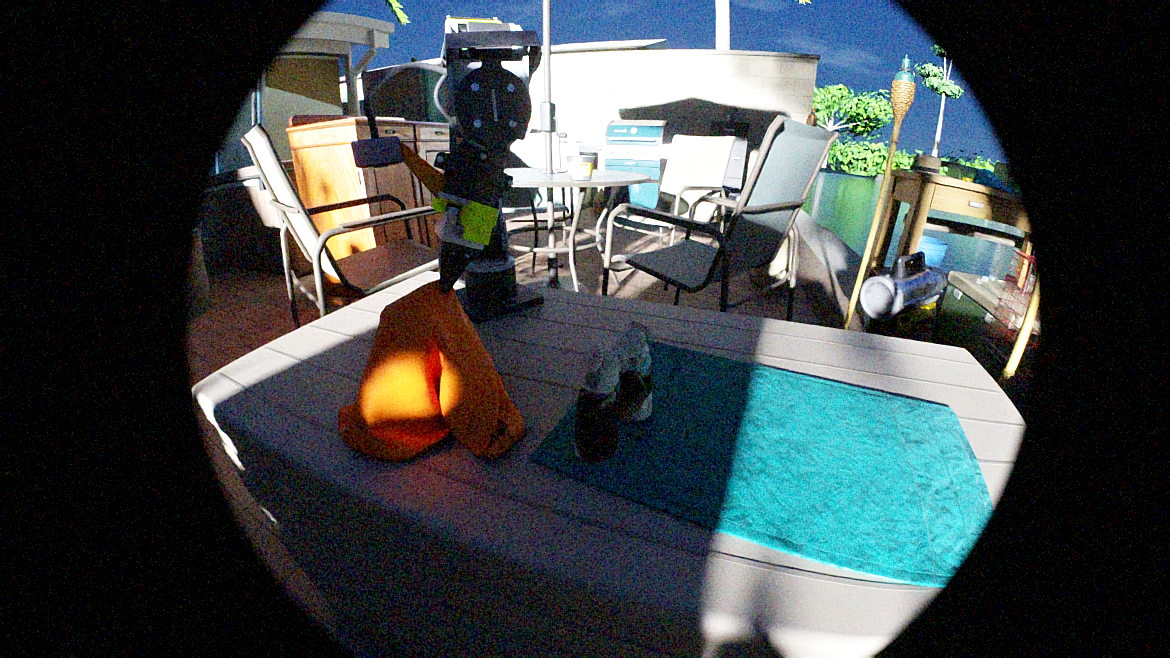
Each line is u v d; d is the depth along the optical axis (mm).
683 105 4797
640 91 4877
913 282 1775
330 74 4045
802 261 3206
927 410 426
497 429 384
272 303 2085
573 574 259
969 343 1515
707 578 256
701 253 1741
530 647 345
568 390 463
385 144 308
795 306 2252
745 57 4343
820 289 2554
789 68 4246
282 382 448
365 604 498
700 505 312
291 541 499
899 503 304
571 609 283
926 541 265
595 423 333
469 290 663
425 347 353
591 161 1594
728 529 290
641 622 247
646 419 412
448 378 358
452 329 383
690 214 1878
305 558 513
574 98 5161
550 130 1865
